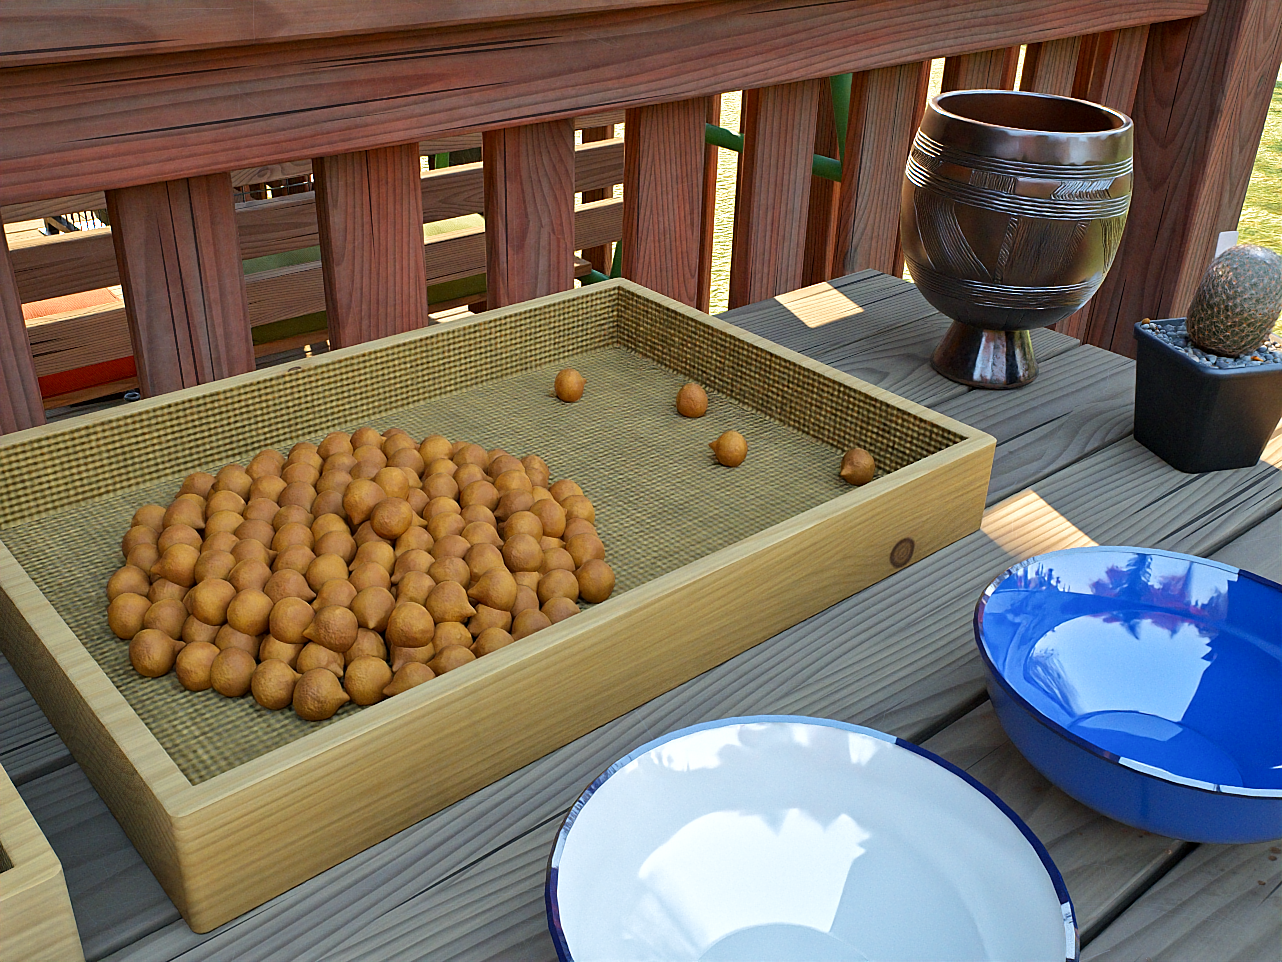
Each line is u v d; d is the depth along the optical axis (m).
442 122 0.779
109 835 0.427
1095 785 0.406
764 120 1.020
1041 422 0.732
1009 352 0.765
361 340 0.850
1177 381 0.664
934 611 0.557
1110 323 1.516
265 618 0.485
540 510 0.550
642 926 0.378
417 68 0.754
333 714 0.466
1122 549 0.501
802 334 0.841
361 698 0.468
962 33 1.078
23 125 0.626
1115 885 0.420
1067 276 0.706
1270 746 0.464
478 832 0.432
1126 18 1.234
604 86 0.850
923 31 1.044
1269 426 0.672
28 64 0.596
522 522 0.539
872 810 0.402
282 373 0.641
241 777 0.380
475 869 0.417
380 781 0.414
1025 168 0.678
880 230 1.175
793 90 1.029
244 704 0.472
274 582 0.495
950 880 0.384
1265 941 0.401
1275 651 0.481
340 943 0.389
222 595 0.489
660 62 0.874
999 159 0.681
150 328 0.751
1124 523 0.630
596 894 0.371
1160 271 1.449
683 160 0.979
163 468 0.618
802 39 0.956
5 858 0.359
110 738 0.399
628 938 0.372
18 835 0.357
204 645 0.475
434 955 0.386
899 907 0.388
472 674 0.427
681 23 0.873
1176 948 0.397
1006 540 0.612
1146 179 1.430
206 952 0.385
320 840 0.406
